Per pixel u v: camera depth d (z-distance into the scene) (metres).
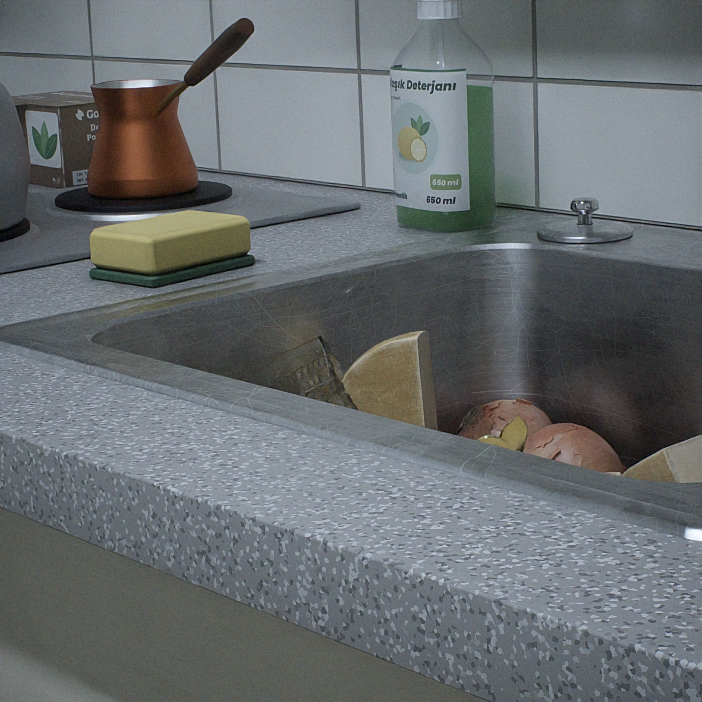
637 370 1.201
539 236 1.271
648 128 1.308
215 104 1.683
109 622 0.885
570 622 0.592
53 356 0.979
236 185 1.613
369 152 1.537
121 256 1.181
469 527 0.688
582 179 1.364
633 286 1.195
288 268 1.195
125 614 0.872
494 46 1.406
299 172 1.611
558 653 0.597
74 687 0.923
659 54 1.289
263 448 0.802
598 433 1.233
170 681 0.854
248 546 0.717
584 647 0.588
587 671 0.589
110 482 0.785
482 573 0.639
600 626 0.587
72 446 0.818
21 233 1.327
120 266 1.184
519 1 1.378
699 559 0.644
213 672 0.825
